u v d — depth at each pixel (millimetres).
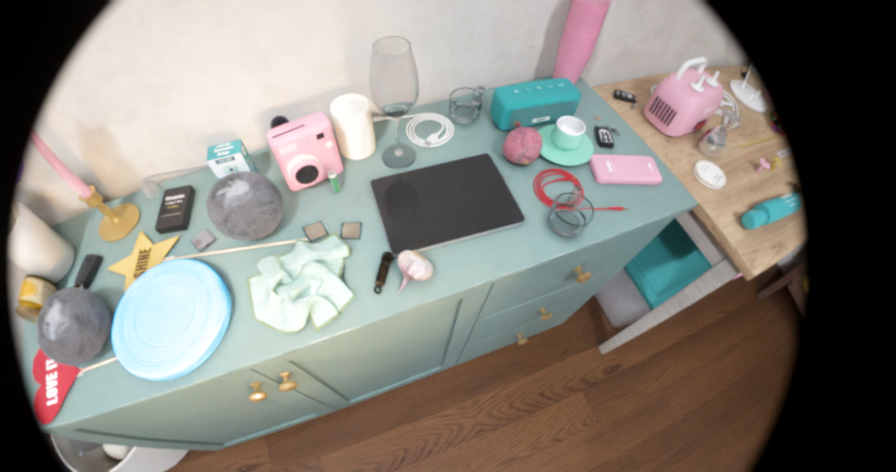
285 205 646
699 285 795
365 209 636
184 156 681
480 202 627
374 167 684
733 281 1425
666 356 1287
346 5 553
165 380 492
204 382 507
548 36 736
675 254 1156
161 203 638
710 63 977
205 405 669
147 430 690
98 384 494
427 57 692
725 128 702
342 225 619
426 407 1238
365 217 628
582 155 666
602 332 1345
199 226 630
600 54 826
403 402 1248
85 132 548
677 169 747
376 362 834
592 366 1285
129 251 610
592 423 1189
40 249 521
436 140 710
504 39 711
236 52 553
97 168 617
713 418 1164
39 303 510
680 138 796
